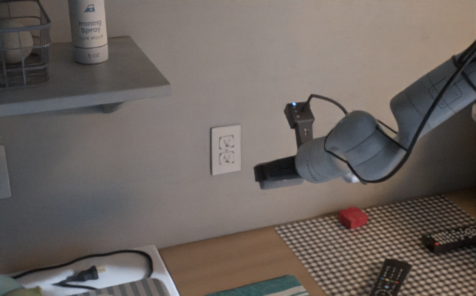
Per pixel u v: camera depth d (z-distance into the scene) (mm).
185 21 1450
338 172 1128
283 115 1620
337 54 1608
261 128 1613
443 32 1687
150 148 1534
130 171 1538
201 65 1500
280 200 1710
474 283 1518
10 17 1273
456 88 991
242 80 1548
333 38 1588
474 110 1699
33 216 1499
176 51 1468
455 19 1684
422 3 1635
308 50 1578
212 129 1563
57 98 1108
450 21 1682
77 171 1495
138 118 1497
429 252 1621
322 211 1769
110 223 1570
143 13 1413
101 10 1230
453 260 1592
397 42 1652
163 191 1586
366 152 1037
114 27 1404
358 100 1677
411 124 1016
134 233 1602
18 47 1212
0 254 1507
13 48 1110
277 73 1572
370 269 1559
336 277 1533
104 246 1588
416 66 1698
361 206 1807
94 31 1230
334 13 1565
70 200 1515
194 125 1550
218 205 1653
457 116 1802
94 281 1397
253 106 1583
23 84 1163
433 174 1850
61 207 1514
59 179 1487
